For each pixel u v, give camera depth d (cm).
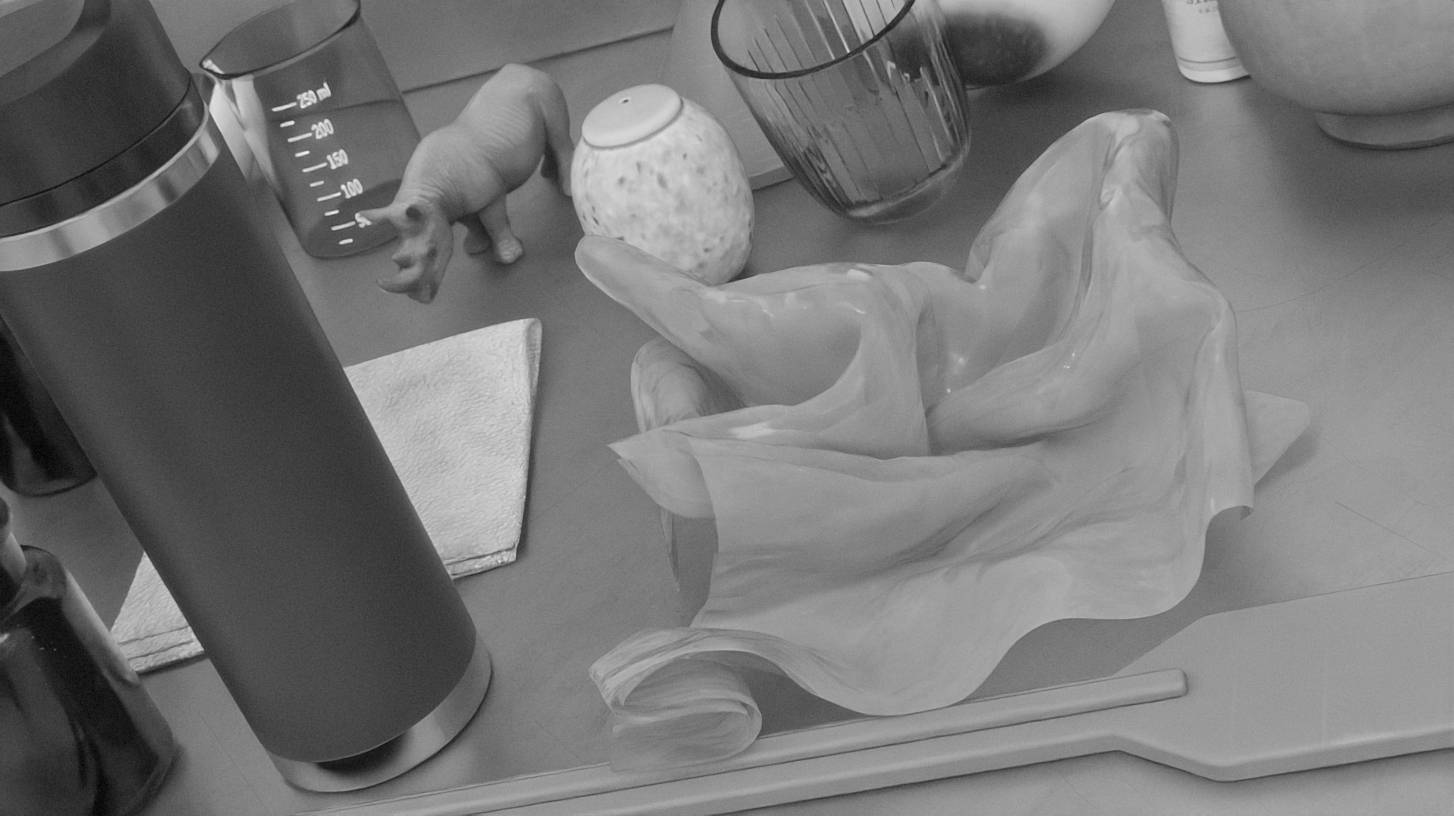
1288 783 53.0
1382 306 67.5
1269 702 54.2
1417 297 67.2
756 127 87.5
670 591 67.6
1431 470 60.5
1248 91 81.1
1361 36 69.7
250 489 58.9
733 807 58.3
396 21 106.4
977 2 79.9
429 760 64.7
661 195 77.7
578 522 72.4
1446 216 70.3
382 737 63.6
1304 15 70.5
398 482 63.7
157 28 55.8
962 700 58.1
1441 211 70.6
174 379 56.9
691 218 78.2
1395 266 69.0
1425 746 52.1
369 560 61.7
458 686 64.9
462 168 87.2
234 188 57.5
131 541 81.3
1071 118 83.9
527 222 92.3
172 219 55.5
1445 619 54.6
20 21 56.8
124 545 81.2
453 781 63.6
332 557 60.8
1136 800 54.1
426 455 77.8
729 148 79.3
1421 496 59.8
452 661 64.7
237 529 59.4
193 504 58.9
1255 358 67.4
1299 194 74.2
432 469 76.9
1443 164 72.8
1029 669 59.3
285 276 59.3
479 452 76.8
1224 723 54.2
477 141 88.1
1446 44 69.1
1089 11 81.8
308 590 60.8
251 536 59.6
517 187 90.3
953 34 81.1
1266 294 70.0
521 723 64.7
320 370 60.1
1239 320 69.4
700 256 79.1
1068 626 60.2
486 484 75.1
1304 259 70.9
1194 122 80.5
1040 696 56.4
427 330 87.2
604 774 59.6
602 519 72.1
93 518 83.7
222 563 60.0
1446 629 54.3
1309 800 52.3
